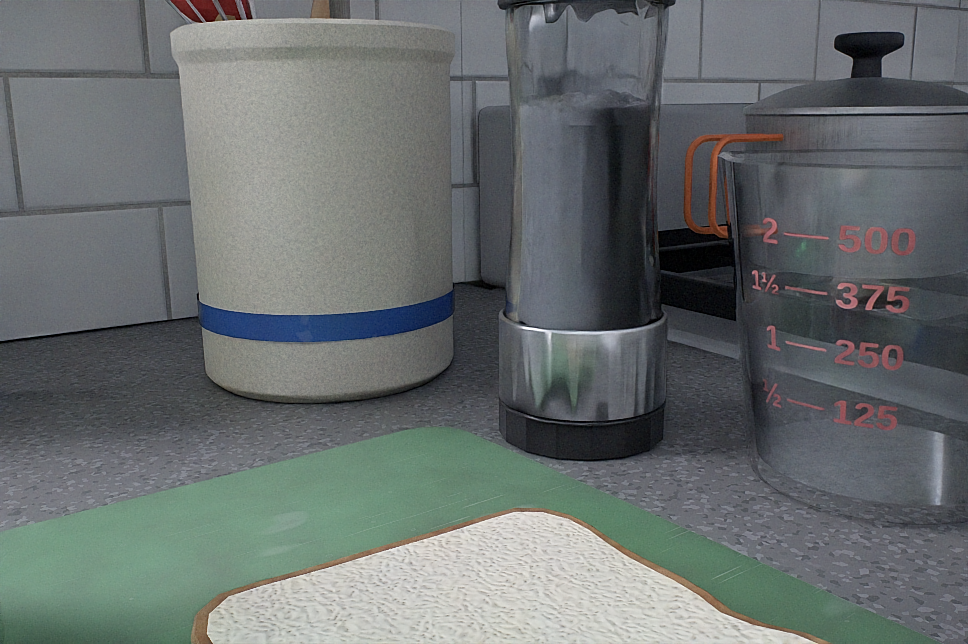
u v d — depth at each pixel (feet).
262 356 1.340
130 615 0.725
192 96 1.318
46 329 1.780
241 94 1.258
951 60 3.236
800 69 2.818
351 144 1.275
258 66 1.243
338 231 1.295
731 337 1.885
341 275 1.310
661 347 1.146
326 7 1.586
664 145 2.270
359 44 1.244
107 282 1.826
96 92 1.754
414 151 1.336
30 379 1.502
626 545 0.831
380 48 1.260
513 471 1.004
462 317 1.915
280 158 1.267
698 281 1.766
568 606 0.649
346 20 1.237
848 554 0.886
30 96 1.695
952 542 0.908
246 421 1.287
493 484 0.969
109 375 1.520
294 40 1.223
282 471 1.011
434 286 1.416
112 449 1.185
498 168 2.132
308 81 1.244
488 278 2.230
